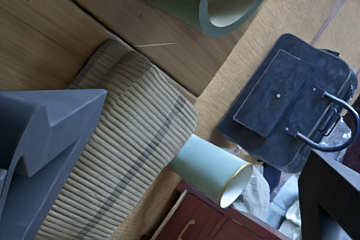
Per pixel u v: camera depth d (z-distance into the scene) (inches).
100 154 18.78
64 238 20.13
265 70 104.81
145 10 19.94
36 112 4.73
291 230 141.49
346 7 123.43
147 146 20.85
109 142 18.81
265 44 104.60
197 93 25.49
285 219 145.50
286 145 102.96
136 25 20.00
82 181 18.99
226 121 106.50
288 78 103.30
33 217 6.09
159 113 20.31
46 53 17.52
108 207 21.05
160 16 20.72
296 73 103.05
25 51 16.86
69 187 18.68
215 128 107.08
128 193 21.68
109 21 18.88
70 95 6.65
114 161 19.69
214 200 96.50
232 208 103.86
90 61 18.94
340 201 6.57
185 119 22.19
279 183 142.74
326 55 103.63
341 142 161.39
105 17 18.64
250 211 123.63
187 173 97.48
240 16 19.96
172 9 18.66
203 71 24.87
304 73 102.68
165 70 22.79
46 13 16.71
